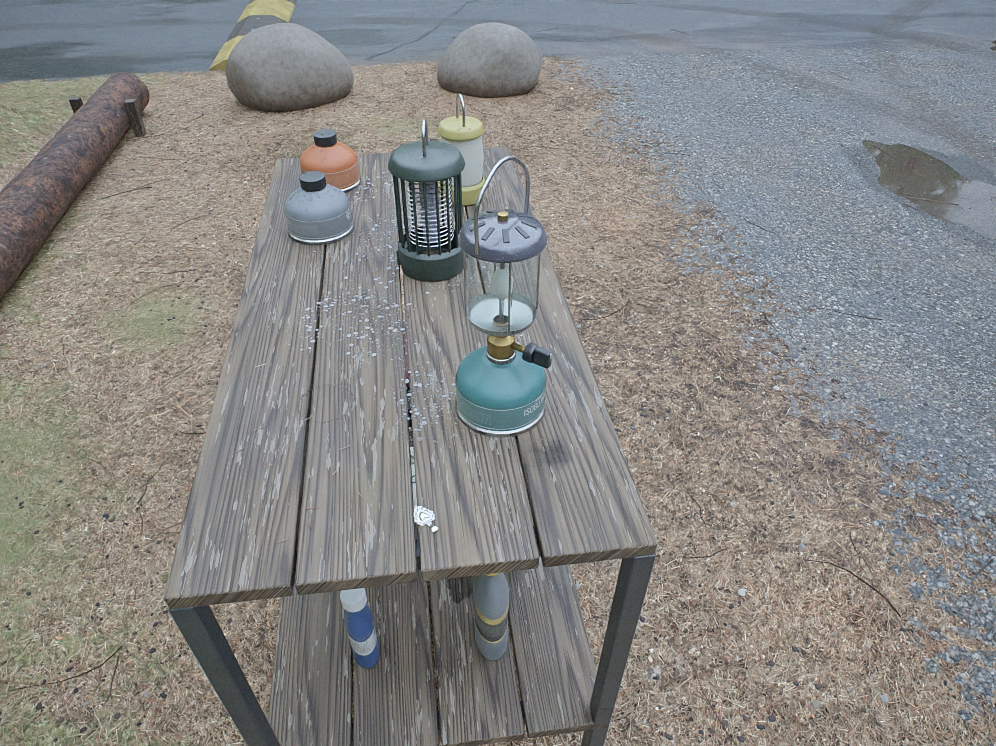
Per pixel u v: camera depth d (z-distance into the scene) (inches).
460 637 41.26
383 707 38.07
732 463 62.42
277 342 36.33
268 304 39.00
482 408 30.21
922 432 65.50
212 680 29.02
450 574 26.18
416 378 34.16
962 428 65.92
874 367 72.88
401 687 38.93
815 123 126.39
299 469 29.61
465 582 44.13
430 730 37.15
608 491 28.72
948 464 62.38
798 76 147.31
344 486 28.88
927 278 86.27
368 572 25.72
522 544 26.70
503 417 30.33
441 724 37.40
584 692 38.75
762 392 69.62
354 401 32.87
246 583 25.33
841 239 93.65
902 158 114.50
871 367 72.87
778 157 114.48
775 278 86.07
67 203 95.77
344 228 44.43
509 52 130.84
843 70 150.85
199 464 29.78
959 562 54.38
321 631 41.51
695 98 136.18
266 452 30.33
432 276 40.45
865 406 68.25
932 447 64.00
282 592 25.50
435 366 34.87
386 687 38.93
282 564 25.96
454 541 26.79
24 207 86.68
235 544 26.64
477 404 30.24
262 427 31.45
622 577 29.04
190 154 114.60
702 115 129.05
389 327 37.32
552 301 39.30
